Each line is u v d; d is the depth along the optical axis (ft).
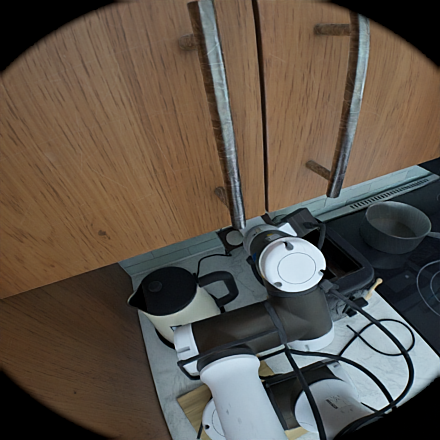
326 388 0.900
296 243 0.757
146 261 2.386
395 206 2.418
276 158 0.701
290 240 0.782
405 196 2.842
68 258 0.695
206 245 2.536
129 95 0.454
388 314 1.803
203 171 0.646
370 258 2.232
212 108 0.405
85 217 0.618
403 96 0.688
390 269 2.104
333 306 1.479
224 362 0.717
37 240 0.612
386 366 1.507
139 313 2.120
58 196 0.550
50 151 0.473
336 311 1.573
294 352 0.887
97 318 1.370
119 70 0.414
